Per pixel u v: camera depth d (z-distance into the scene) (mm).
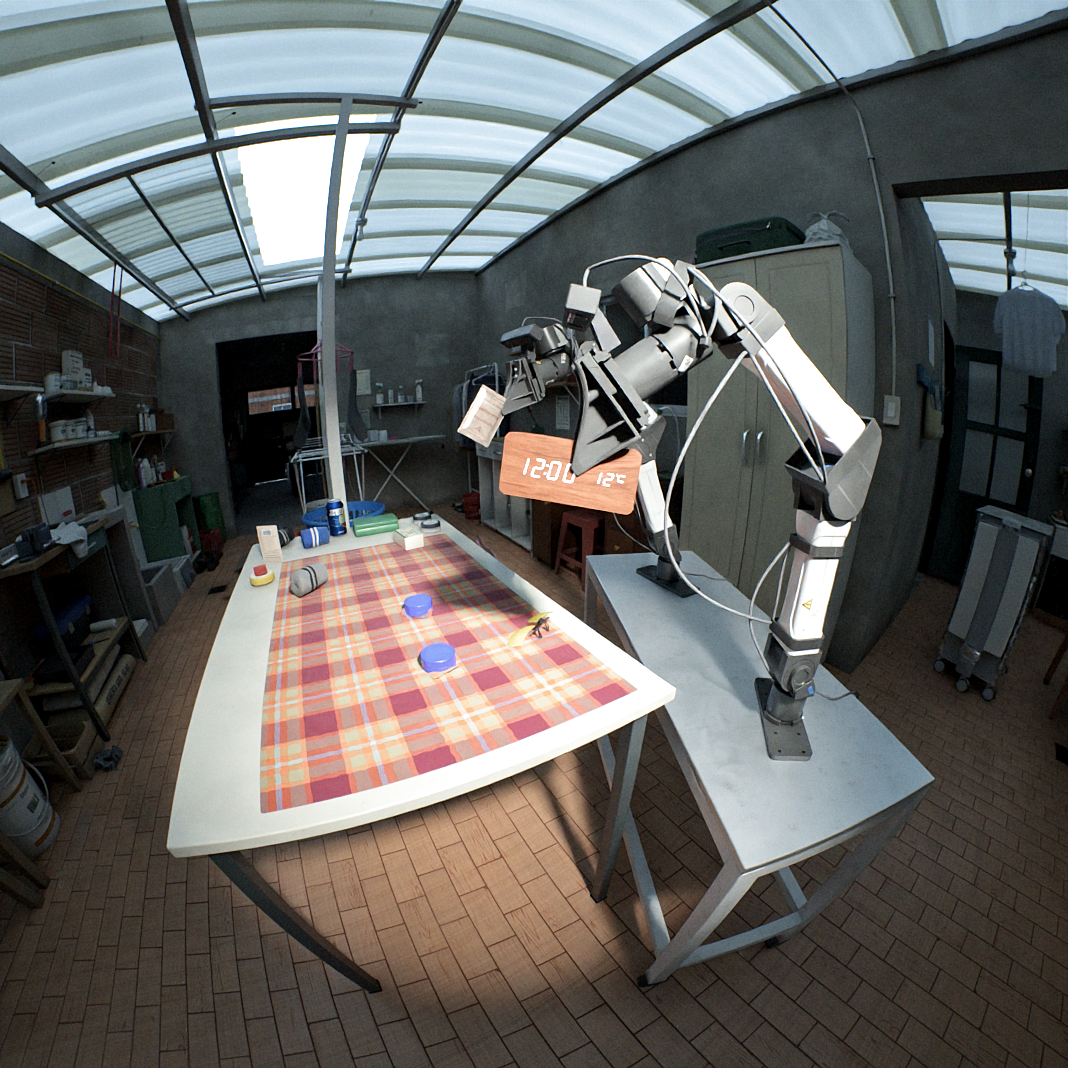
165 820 823
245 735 441
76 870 481
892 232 970
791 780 444
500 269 3927
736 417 1586
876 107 700
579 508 2941
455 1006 523
